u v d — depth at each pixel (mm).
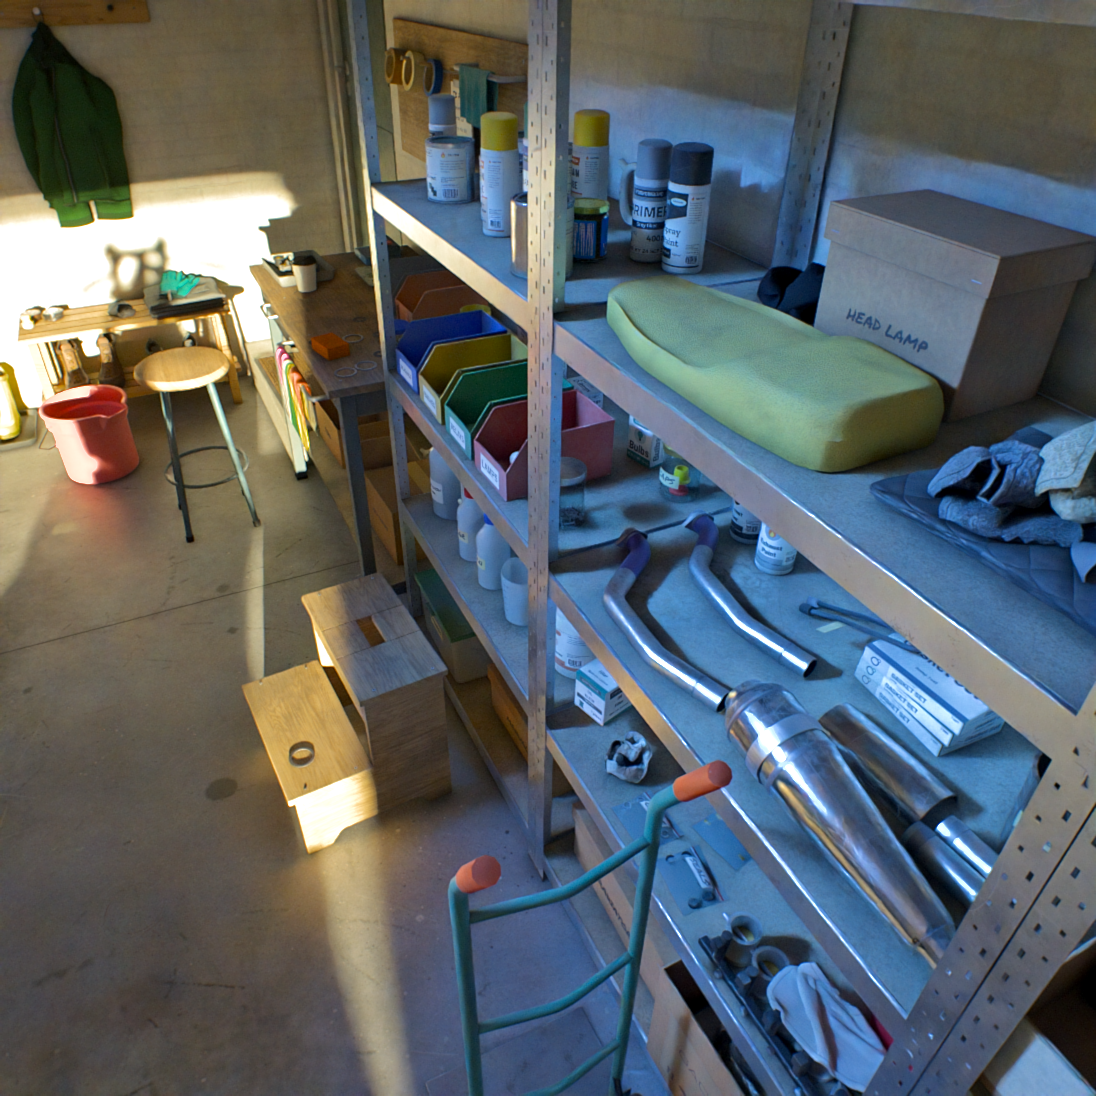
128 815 2090
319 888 1938
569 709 1705
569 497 1636
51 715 2356
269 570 2920
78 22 3175
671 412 959
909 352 960
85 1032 1663
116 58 3307
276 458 3552
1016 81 955
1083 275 908
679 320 1076
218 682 2475
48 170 3331
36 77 3162
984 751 1128
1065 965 768
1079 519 681
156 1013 1698
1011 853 659
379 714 1887
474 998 1069
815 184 1261
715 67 1410
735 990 1229
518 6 1964
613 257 1425
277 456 3566
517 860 2007
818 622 1343
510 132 1414
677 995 1368
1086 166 909
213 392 2839
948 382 924
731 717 1072
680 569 1452
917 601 690
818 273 1114
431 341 2097
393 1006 1722
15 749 2253
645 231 1370
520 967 1794
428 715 1971
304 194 3900
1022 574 681
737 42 1347
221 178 3709
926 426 872
